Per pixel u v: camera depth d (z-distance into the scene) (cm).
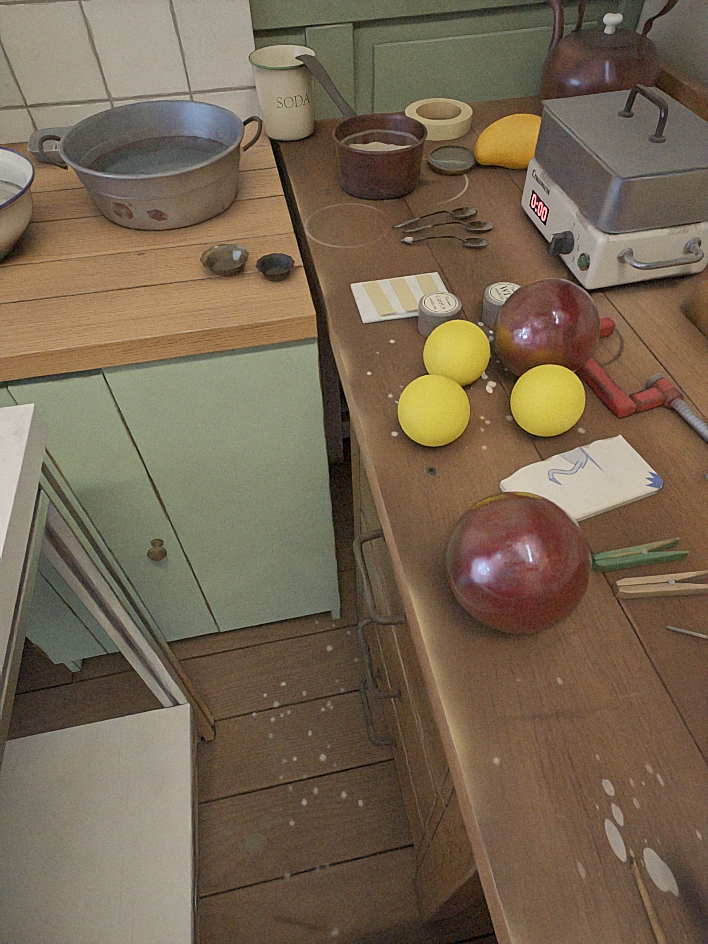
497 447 56.1
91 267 77.4
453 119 98.5
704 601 45.7
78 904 86.4
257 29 98.4
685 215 64.7
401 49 104.9
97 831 92.0
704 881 34.8
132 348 68.8
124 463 83.8
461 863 55.7
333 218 84.0
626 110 68.9
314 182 91.0
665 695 41.3
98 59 95.5
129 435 80.2
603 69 86.4
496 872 35.2
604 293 71.3
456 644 43.9
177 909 85.7
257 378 77.0
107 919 85.2
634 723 40.2
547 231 76.1
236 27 95.8
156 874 88.3
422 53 106.0
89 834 91.8
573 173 68.2
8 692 45.7
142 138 92.1
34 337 68.4
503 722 40.4
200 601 116.0
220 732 123.0
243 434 84.1
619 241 65.6
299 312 70.3
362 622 84.4
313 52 95.3
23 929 84.9
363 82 108.3
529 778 38.2
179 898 86.4
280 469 91.3
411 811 89.1
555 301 54.3
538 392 52.6
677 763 38.6
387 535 53.2
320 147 98.7
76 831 92.1
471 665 42.9
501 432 57.3
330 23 99.8
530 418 53.6
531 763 38.8
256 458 88.4
